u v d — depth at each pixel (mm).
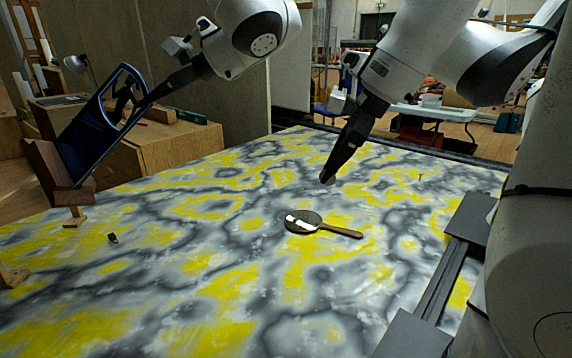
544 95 187
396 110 2271
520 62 368
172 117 1566
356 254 742
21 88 3217
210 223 861
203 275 674
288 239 795
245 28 423
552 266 140
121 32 2439
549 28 371
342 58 471
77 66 2242
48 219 875
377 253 745
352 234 800
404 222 870
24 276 662
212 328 552
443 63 429
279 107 2658
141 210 923
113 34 2543
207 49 516
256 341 529
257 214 905
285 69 2394
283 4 473
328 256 734
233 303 604
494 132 4114
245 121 1807
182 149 1420
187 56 543
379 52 406
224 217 889
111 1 2372
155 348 516
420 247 767
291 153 1377
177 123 1575
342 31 11819
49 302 604
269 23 431
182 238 796
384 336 490
